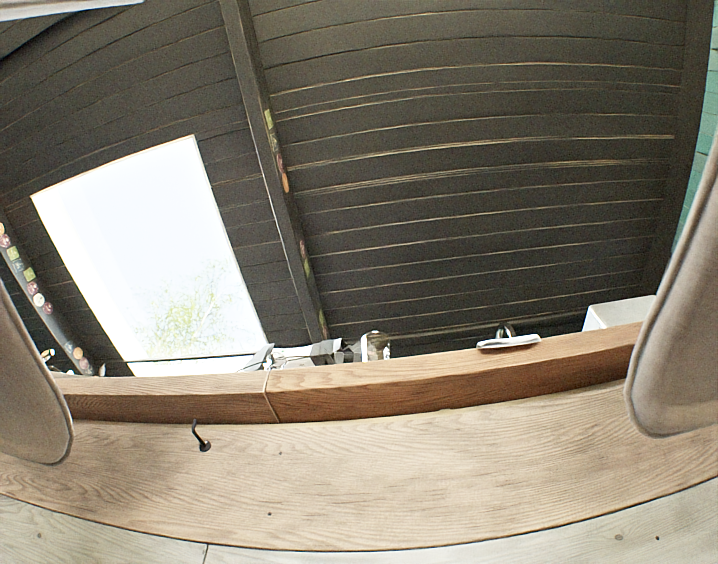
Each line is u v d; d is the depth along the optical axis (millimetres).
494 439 442
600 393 455
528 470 392
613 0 1234
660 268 1958
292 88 1643
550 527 328
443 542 343
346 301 2396
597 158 1744
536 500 356
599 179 1815
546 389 511
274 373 556
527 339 494
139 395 558
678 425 197
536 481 376
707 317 167
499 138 1742
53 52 1438
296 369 556
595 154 1732
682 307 178
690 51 1255
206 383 559
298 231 2005
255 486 443
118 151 1816
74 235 2382
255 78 1452
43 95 1577
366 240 2134
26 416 260
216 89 1639
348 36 1488
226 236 2136
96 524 396
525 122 1678
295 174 1911
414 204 1990
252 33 1436
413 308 2412
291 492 429
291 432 515
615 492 331
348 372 532
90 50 1461
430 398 523
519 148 1762
